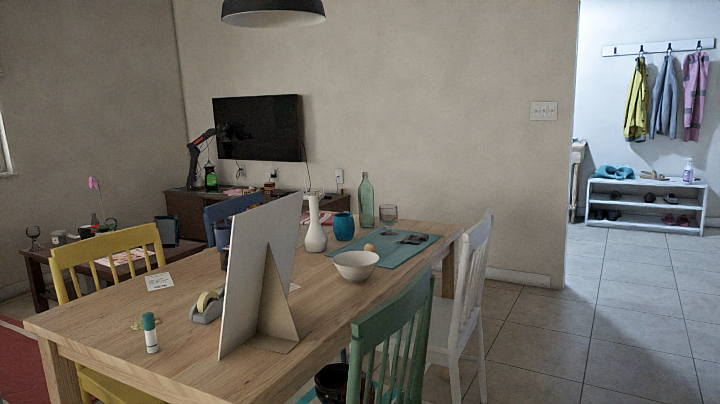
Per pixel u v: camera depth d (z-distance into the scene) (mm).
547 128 2963
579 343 2458
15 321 2968
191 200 4164
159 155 4383
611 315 2746
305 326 1203
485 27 3025
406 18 3277
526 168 3078
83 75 3725
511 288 3181
